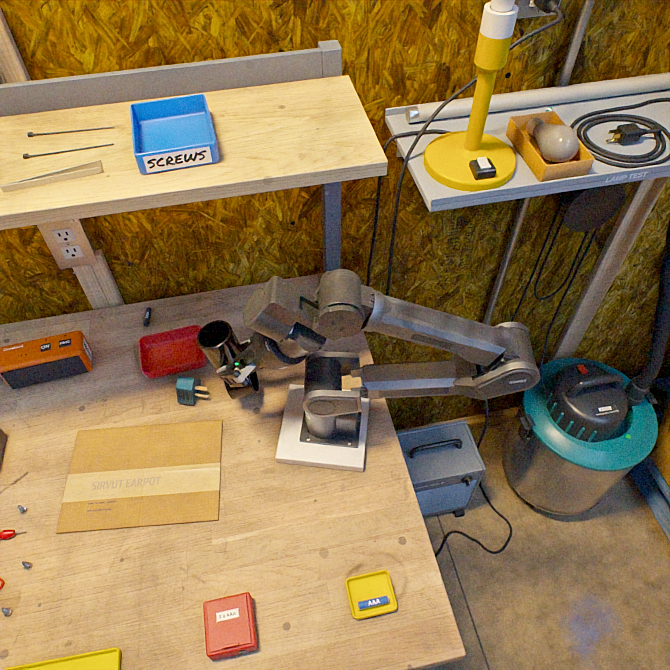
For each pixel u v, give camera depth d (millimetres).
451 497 1719
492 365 814
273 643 797
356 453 957
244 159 728
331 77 853
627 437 1500
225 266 1225
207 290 1269
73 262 1052
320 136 758
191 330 1122
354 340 1126
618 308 1666
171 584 848
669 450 1693
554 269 1465
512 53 985
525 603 1657
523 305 1558
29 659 789
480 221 1279
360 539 885
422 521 901
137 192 690
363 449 961
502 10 710
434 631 804
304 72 841
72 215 688
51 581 853
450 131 938
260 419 1018
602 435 1473
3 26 781
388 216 1212
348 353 898
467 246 1333
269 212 1139
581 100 1004
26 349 1040
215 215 1117
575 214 1212
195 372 1083
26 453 984
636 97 1012
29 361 1024
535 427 1548
